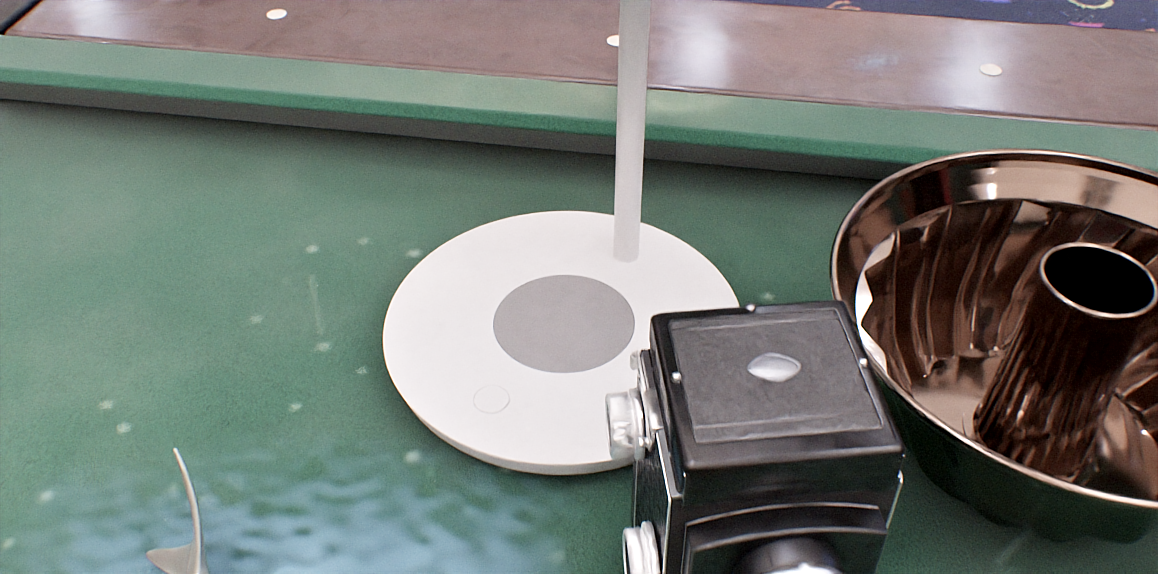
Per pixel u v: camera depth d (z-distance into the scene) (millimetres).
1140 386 520
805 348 360
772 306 377
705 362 356
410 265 610
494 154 693
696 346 361
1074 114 644
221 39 725
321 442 512
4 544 470
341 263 612
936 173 527
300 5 762
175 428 519
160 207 654
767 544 339
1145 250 518
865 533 342
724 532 340
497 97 667
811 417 337
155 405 531
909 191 521
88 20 748
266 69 696
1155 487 485
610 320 549
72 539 471
